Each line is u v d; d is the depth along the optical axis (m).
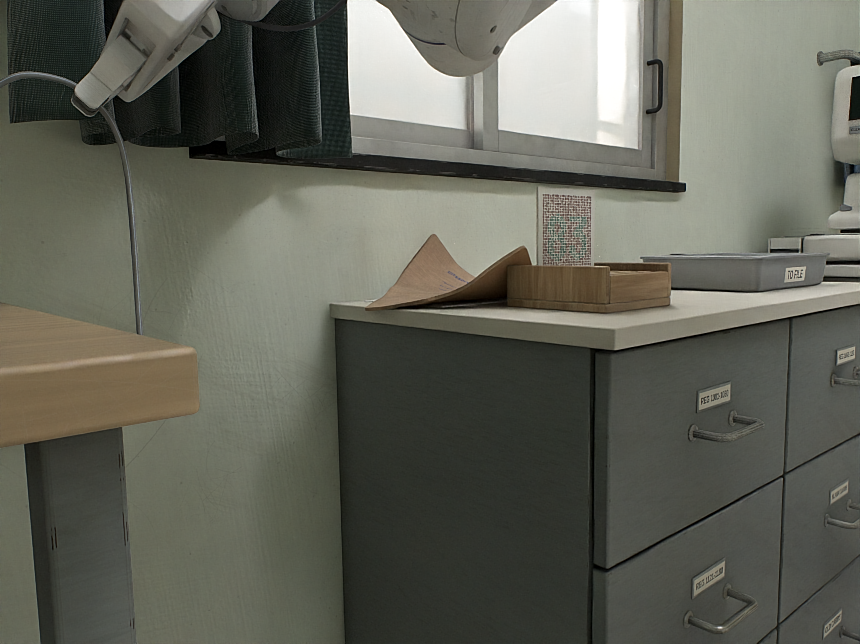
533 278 0.809
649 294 0.793
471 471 0.778
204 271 0.835
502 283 0.863
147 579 0.816
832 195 2.117
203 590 0.864
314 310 0.940
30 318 0.369
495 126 1.199
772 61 1.786
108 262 0.763
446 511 0.816
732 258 1.008
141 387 0.239
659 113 1.513
